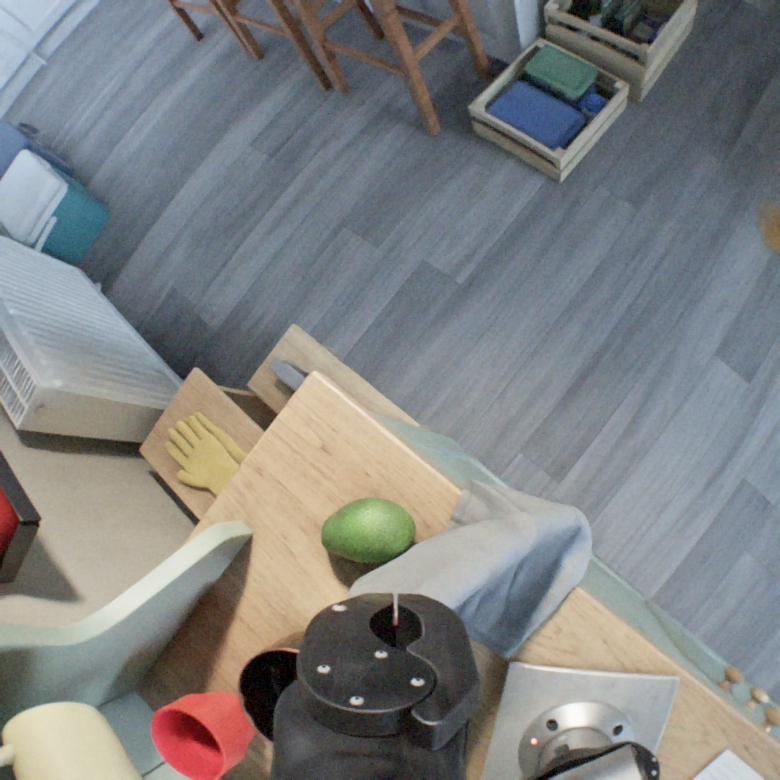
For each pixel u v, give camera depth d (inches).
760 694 21.14
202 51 71.05
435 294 55.97
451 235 56.31
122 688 19.77
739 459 45.85
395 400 55.69
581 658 16.74
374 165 59.77
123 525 35.19
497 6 47.14
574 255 52.67
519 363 52.91
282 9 48.74
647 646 16.17
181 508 43.76
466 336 54.60
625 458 49.10
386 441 19.52
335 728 5.89
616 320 50.84
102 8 83.93
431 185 57.62
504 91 52.66
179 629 20.84
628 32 53.20
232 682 19.93
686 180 50.17
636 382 49.65
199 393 41.40
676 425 48.09
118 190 70.73
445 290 55.75
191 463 40.19
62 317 44.43
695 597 45.28
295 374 46.32
